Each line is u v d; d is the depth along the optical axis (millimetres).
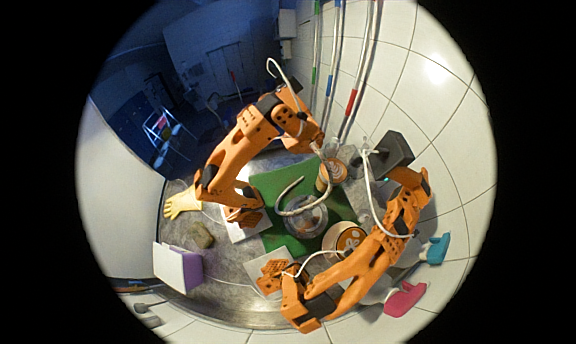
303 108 176
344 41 286
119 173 140
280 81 181
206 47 1266
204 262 255
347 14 149
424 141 165
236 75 2181
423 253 81
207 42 1168
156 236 289
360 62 250
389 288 73
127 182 184
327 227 326
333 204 365
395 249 71
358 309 111
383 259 76
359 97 394
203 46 1209
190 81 1804
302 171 440
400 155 90
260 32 1025
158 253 157
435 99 87
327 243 289
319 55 533
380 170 128
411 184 101
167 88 2303
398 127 252
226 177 133
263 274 231
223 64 1814
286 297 78
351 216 336
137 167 256
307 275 183
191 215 349
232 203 191
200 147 1844
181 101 3354
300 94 1193
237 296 198
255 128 111
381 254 86
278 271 220
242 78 2302
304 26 468
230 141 138
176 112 3389
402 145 93
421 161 186
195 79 1829
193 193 386
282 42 862
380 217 317
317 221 271
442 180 113
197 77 1811
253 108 121
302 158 473
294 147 189
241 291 211
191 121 2515
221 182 134
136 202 219
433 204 139
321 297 64
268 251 294
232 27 1071
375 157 140
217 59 1645
